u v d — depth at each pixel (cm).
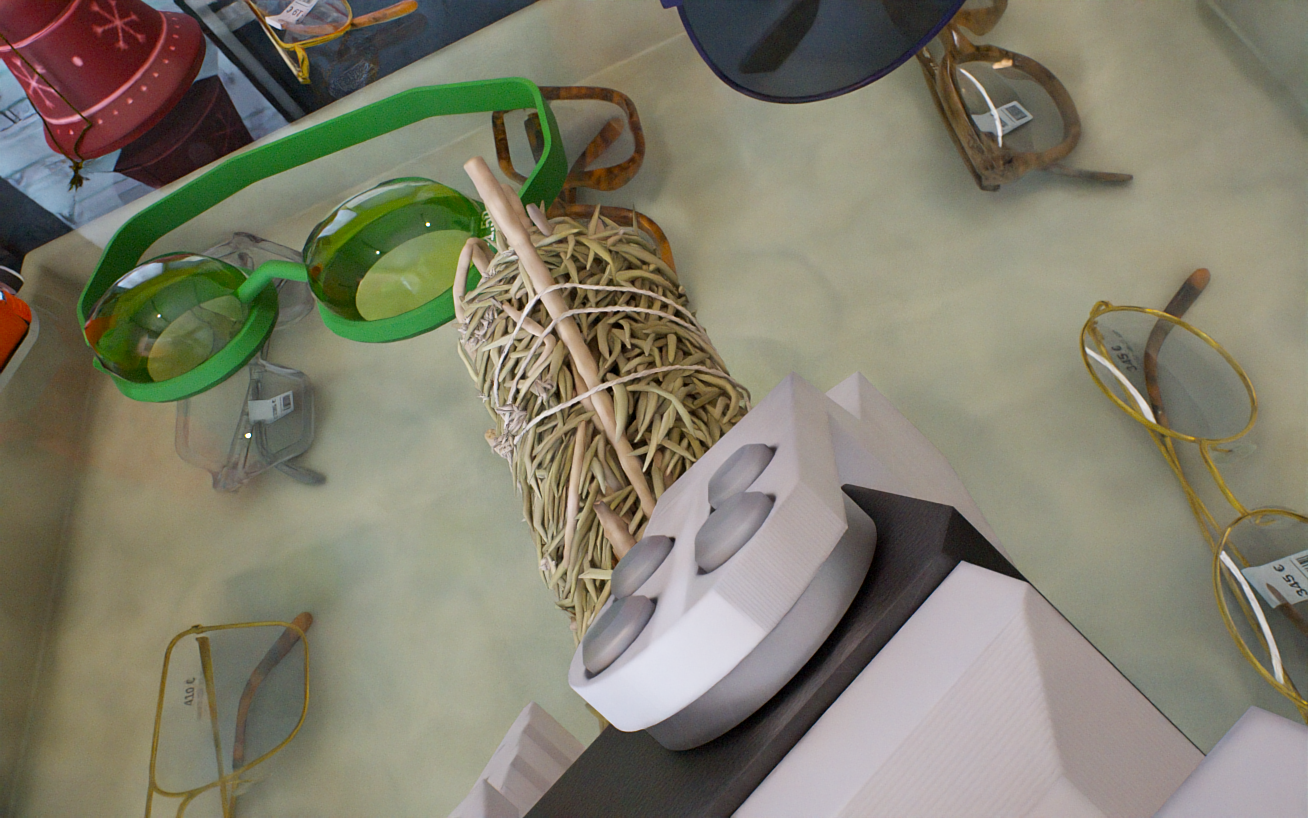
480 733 29.1
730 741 5.2
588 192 39.1
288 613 34.1
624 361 14.0
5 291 27.1
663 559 6.4
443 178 43.1
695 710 5.2
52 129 30.9
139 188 46.7
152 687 34.8
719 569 5.1
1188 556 24.2
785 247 33.9
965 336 29.5
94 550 39.6
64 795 33.8
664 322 15.0
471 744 29.0
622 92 41.4
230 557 36.5
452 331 38.0
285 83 43.6
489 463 34.1
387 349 38.9
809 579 5.0
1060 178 31.1
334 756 30.5
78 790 33.7
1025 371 28.3
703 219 36.0
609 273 15.0
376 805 29.2
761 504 5.2
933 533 5.2
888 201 33.2
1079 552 25.2
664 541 6.5
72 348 45.1
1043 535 25.8
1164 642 23.5
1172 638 23.4
